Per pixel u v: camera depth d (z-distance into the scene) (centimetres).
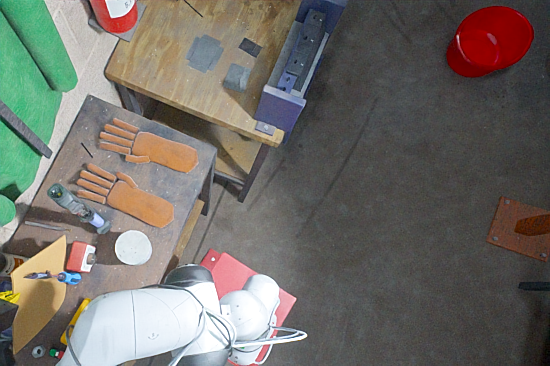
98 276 107.4
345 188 208.7
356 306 196.5
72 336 49.2
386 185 209.5
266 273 198.6
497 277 201.1
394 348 193.0
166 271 167.8
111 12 96.8
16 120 72.9
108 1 93.5
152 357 189.2
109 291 106.6
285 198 206.9
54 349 100.5
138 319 48.9
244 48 124.6
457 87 221.2
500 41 224.2
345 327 194.3
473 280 200.5
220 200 205.8
